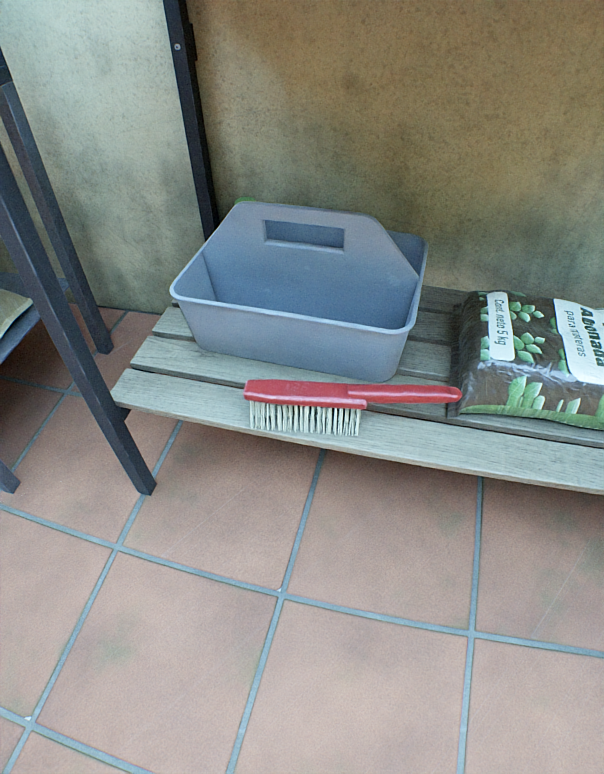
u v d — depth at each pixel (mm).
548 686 587
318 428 636
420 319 794
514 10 564
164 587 722
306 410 626
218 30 680
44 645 652
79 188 975
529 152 697
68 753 552
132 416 972
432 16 596
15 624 673
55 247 889
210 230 929
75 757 549
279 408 629
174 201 945
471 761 533
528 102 643
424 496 820
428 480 842
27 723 578
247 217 681
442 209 813
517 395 604
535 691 585
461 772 527
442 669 618
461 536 762
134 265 1104
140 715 587
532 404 605
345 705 593
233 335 706
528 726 555
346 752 551
